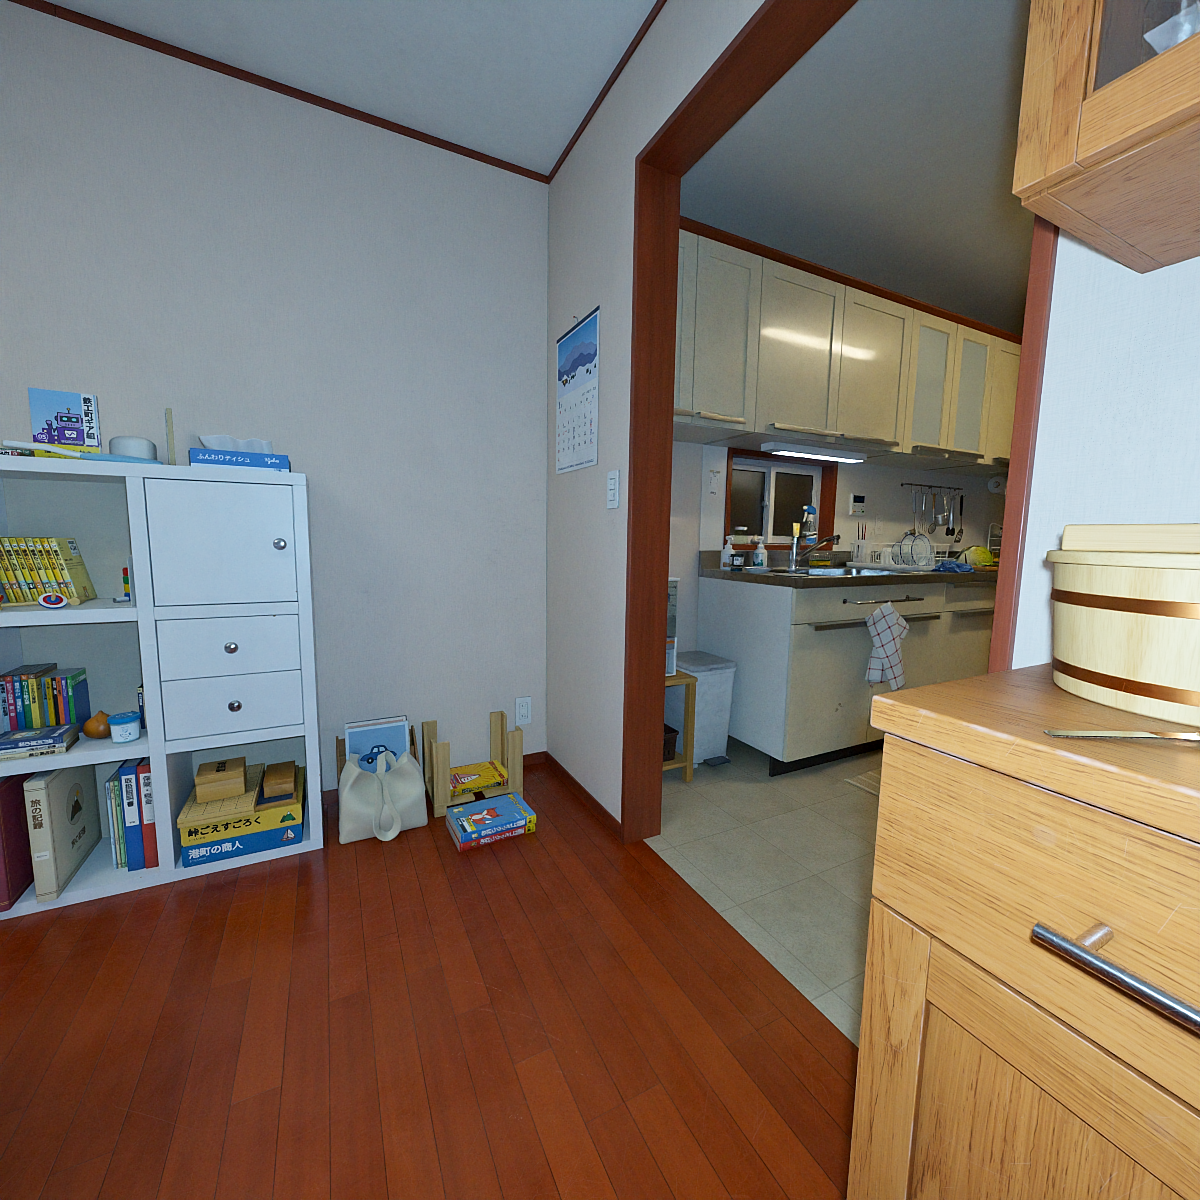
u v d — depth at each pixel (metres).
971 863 0.408
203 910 1.395
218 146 1.614
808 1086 0.969
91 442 1.412
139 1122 0.893
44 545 1.429
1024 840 0.376
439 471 2.012
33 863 1.349
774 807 1.979
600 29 1.468
